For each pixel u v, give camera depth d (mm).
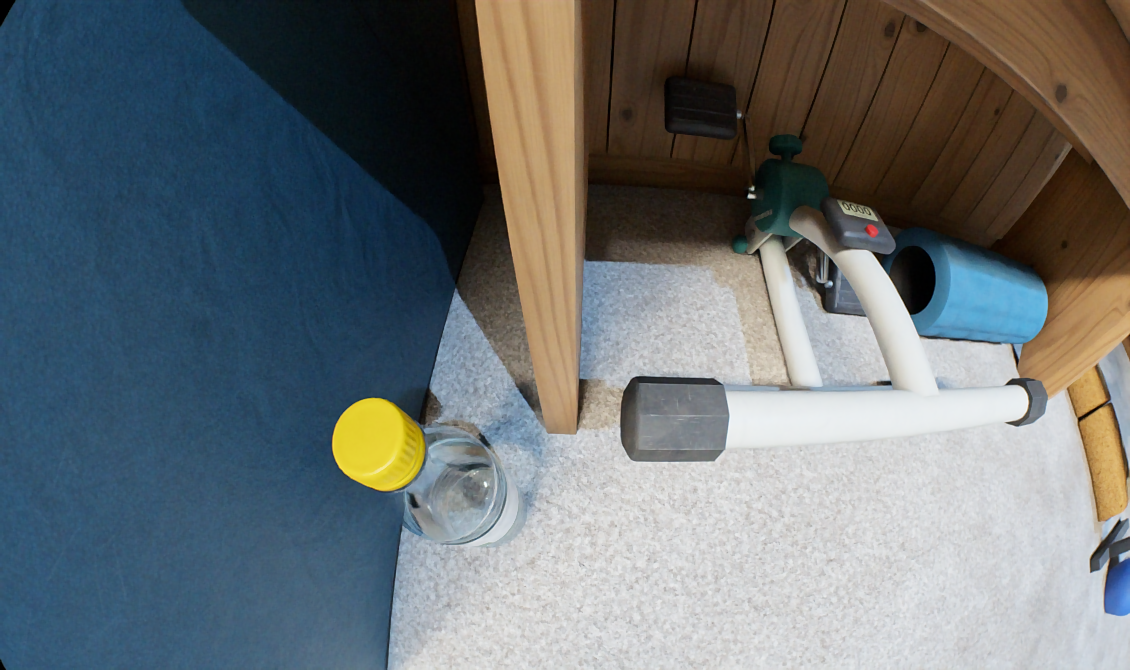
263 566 123
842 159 427
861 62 299
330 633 160
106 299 56
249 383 131
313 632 145
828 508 291
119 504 54
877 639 214
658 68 364
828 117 378
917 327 348
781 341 375
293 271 159
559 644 241
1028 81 58
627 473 318
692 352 382
